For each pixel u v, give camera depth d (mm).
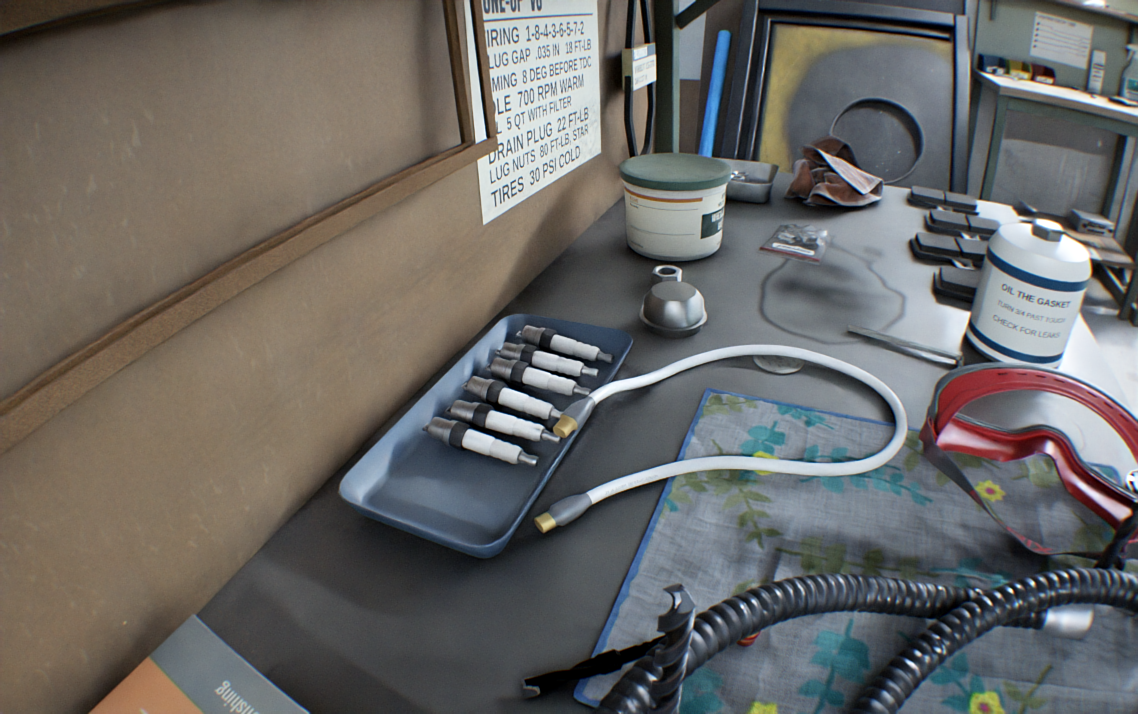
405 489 374
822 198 773
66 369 199
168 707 222
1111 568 267
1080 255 394
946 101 2277
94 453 232
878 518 329
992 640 250
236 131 276
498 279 556
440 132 435
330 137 337
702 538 330
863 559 306
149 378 256
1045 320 410
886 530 320
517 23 500
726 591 299
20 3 143
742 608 228
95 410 231
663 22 844
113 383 238
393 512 357
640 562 320
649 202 619
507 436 413
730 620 223
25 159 182
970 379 333
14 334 191
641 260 652
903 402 421
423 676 268
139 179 233
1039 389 304
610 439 410
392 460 392
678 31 869
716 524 338
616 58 730
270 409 332
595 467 388
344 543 341
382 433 428
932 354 471
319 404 370
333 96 331
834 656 259
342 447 396
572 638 284
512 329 522
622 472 383
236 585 313
